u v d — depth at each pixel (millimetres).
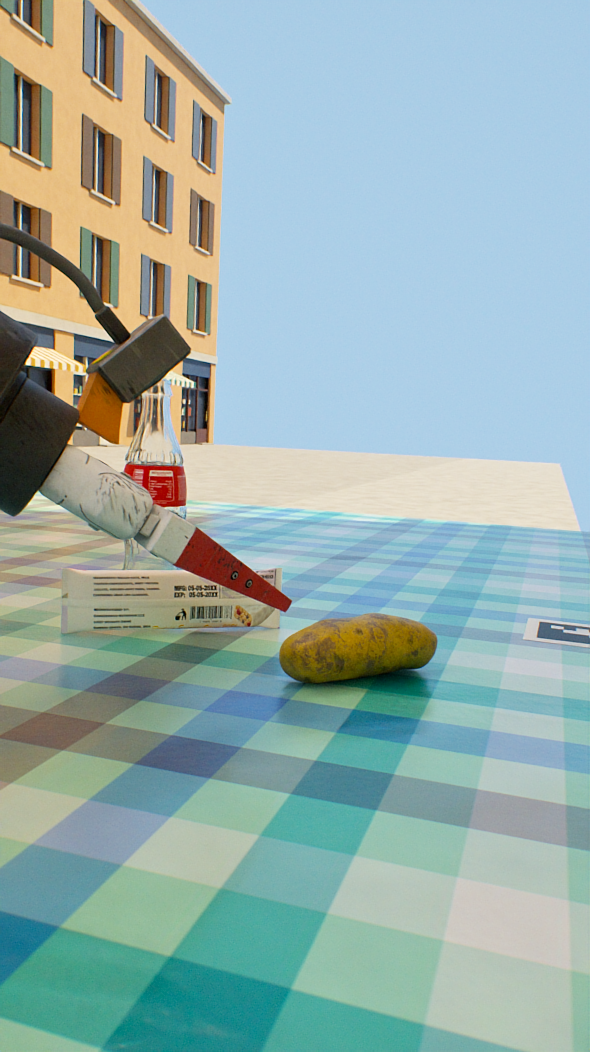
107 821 288
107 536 968
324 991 206
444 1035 193
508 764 354
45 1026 190
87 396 381
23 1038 186
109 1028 190
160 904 240
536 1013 202
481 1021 198
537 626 612
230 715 397
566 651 545
